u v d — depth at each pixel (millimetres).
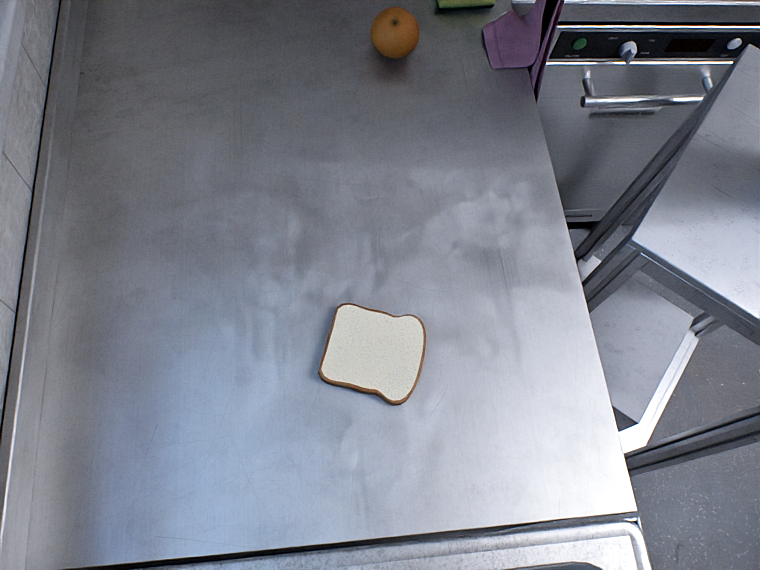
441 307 779
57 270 753
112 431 684
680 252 866
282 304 762
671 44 1138
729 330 1812
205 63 900
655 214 888
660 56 1166
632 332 1505
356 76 914
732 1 1054
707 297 867
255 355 733
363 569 649
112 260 765
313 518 667
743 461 1659
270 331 746
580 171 1513
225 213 805
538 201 855
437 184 851
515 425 727
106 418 689
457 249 814
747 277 859
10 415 624
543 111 1286
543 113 1292
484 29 959
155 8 933
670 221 885
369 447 702
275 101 883
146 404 699
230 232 794
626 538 685
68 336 722
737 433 1068
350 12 964
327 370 719
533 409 737
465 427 721
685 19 1080
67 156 806
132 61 889
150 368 716
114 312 739
